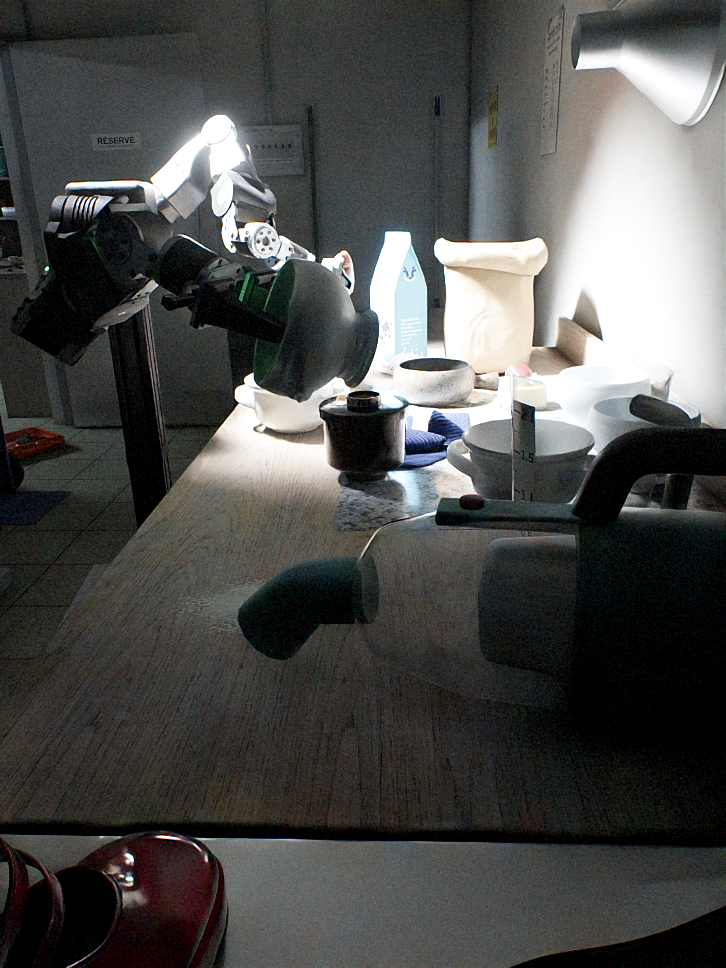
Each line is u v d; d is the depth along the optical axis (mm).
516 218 2423
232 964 313
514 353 1397
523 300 1374
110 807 424
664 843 397
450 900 338
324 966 311
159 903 287
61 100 3794
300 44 3912
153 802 427
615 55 909
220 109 4041
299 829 408
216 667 550
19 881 225
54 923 236
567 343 1557
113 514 3143
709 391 910
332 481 912
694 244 951
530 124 2140
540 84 1980
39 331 878
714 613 403
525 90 2218
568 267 1673
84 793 435
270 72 3966
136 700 516
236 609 628
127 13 3902
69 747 473
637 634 411
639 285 1174
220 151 1274
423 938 321
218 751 465
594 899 336
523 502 474
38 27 3946
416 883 347
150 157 3868
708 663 404
